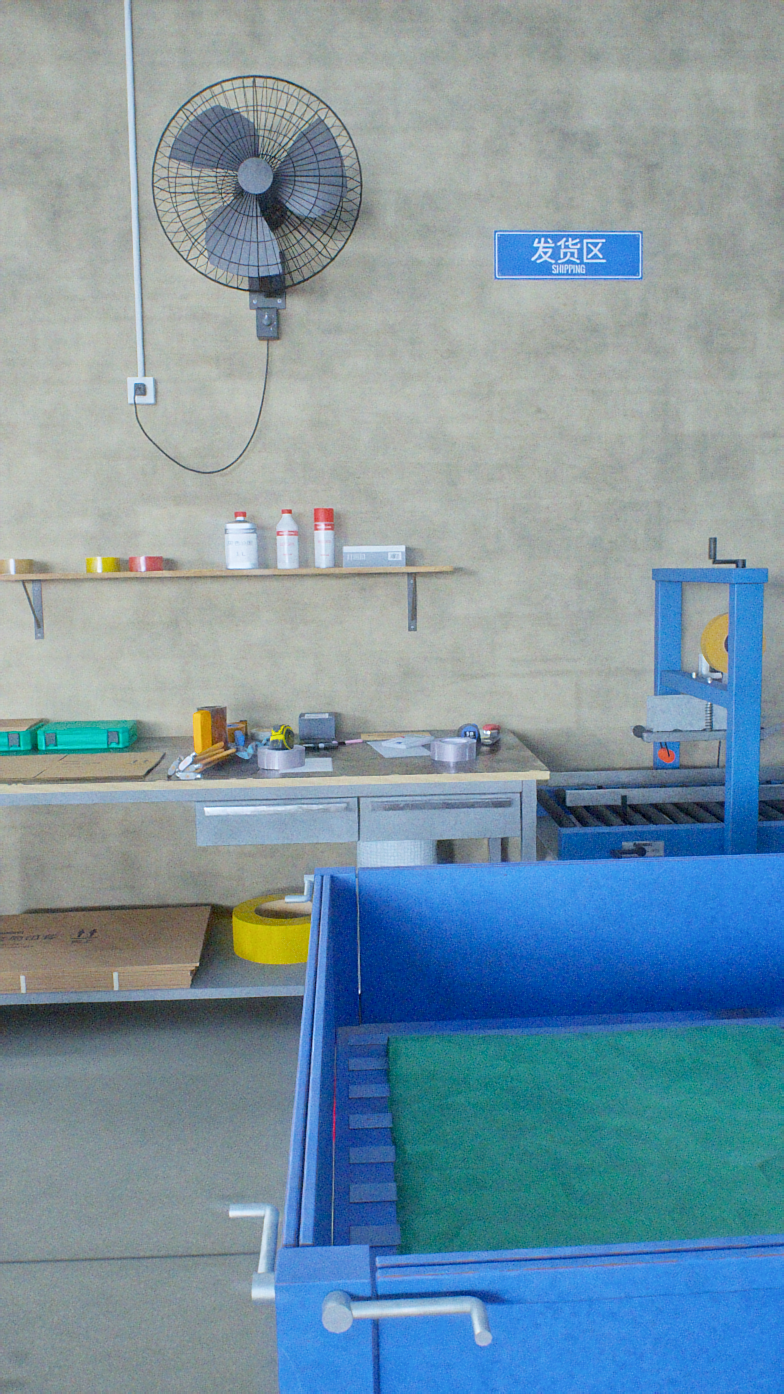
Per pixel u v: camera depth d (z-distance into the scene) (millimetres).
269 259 3225
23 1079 2927
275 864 3797
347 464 3641
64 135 3466
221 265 3252
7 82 3436
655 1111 1536
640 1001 1891
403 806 2972
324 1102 1150
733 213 3604
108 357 3558
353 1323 777
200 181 3505
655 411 3672
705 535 3732
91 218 3502
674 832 3047
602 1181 1362
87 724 3585
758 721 2964
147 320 3550
